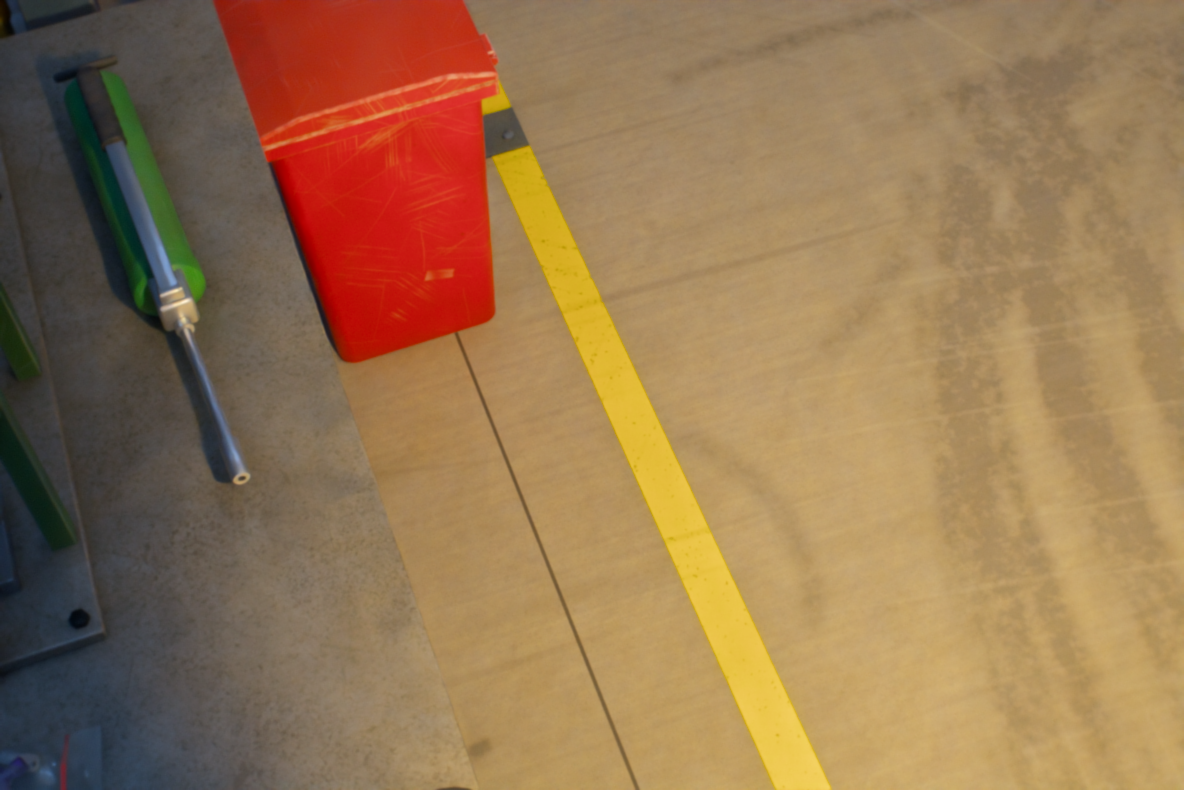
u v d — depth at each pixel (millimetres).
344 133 2088
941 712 2113
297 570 1323
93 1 1767
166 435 1404
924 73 2748
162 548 1341
